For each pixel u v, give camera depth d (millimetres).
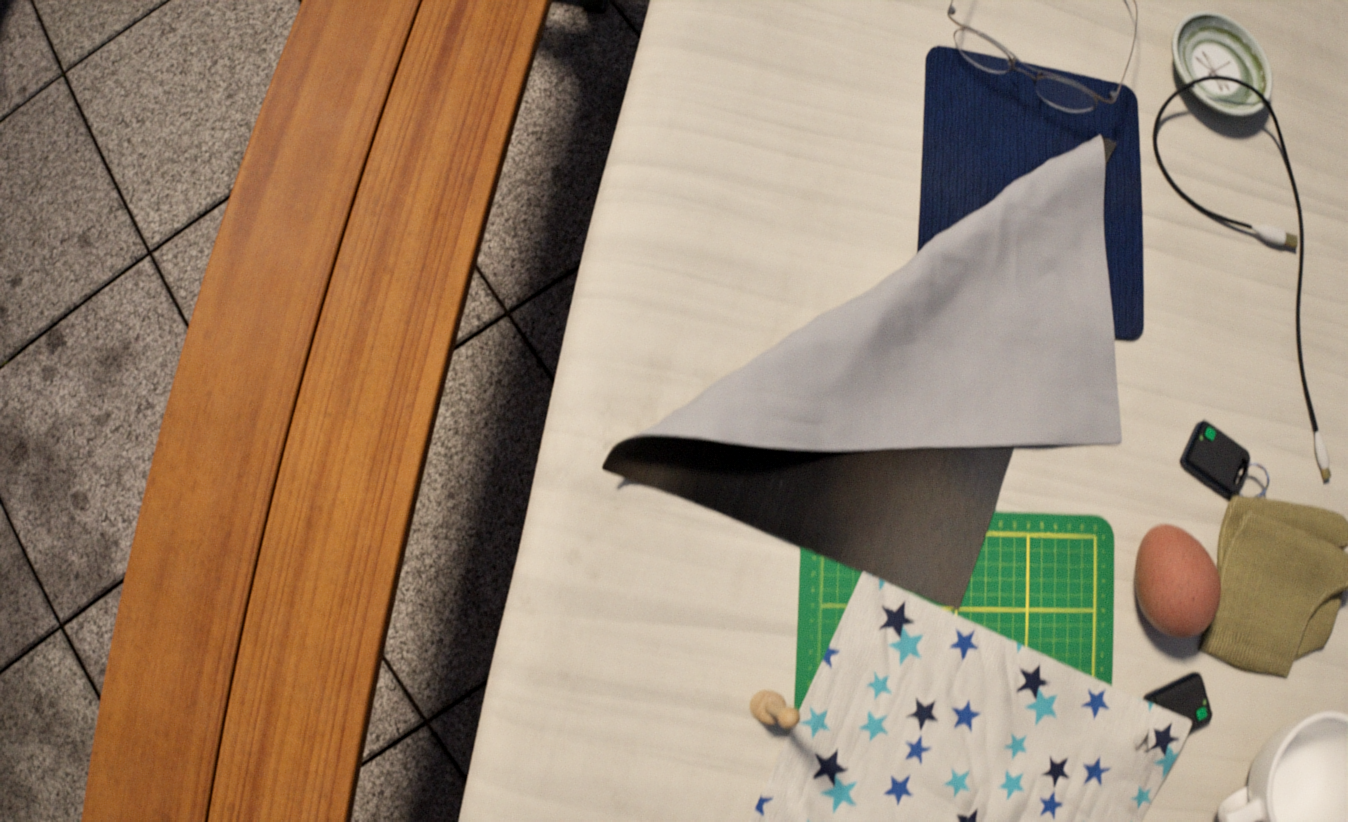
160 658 957
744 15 786
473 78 1091
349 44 1094
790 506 716
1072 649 706
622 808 670
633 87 778
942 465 728
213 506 989
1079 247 761
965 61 791
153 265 1526
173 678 954
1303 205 790
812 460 724
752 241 752
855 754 684
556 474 712
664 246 741
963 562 713
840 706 690
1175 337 759
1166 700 691
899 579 709
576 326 738
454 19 1105
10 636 1398
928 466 727
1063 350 747
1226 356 758
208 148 1564
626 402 718
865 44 793
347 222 1058
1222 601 708
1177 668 709
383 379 1023
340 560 986
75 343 1492
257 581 978
